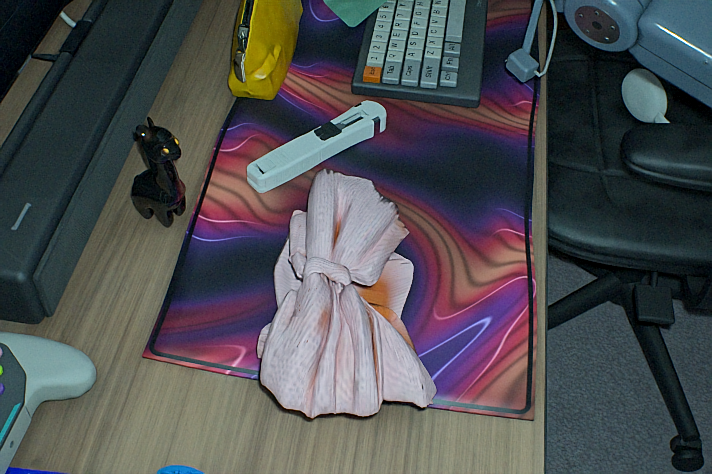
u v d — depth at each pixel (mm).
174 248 765
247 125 871
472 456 641
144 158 840
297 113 886
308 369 583
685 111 1290
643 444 1450
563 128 1261
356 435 650
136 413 655
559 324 1497
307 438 647
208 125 874
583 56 1380
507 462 639
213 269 747
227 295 729
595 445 1446
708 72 805
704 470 1421
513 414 662
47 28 876
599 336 1596
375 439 648
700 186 938
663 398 1511
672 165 930
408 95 895
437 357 695
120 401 661
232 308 720
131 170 828
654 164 934
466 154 854
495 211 804
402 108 899
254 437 645
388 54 917
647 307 1183
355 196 703
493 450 645
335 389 586
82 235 740
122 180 819
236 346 695
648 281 1518
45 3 858
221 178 820
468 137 871
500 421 662
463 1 988
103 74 819
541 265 767
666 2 810
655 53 830
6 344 643
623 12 807
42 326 705
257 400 667
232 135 861
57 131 764
